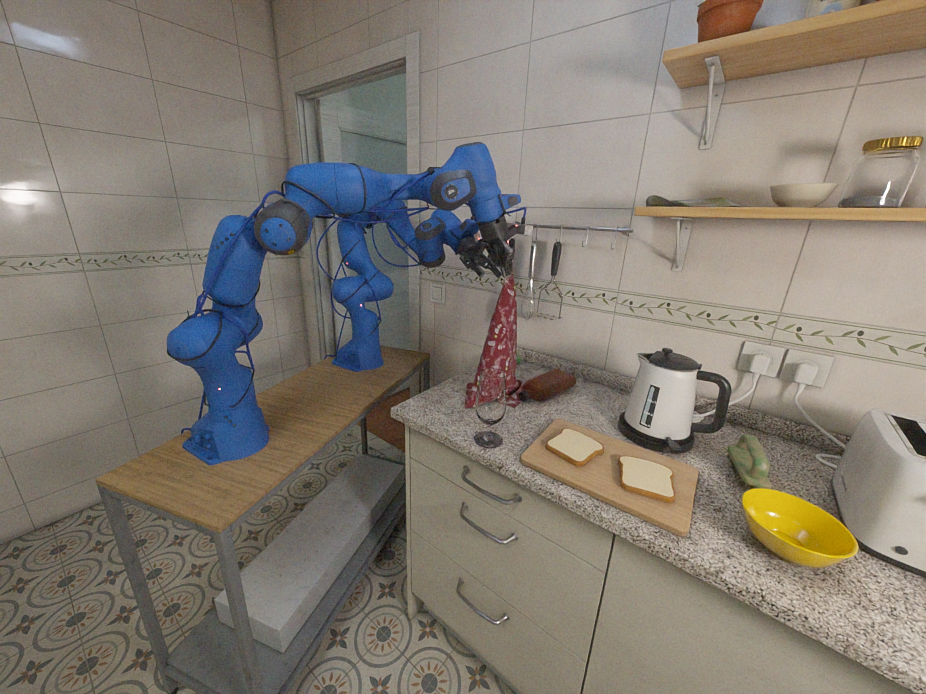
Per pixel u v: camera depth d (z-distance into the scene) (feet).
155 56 5.451
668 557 2.127
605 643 2.716
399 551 5.384
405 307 9.605
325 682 3.886
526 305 4.615
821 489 2.636
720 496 2.530
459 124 4.620
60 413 5.508
